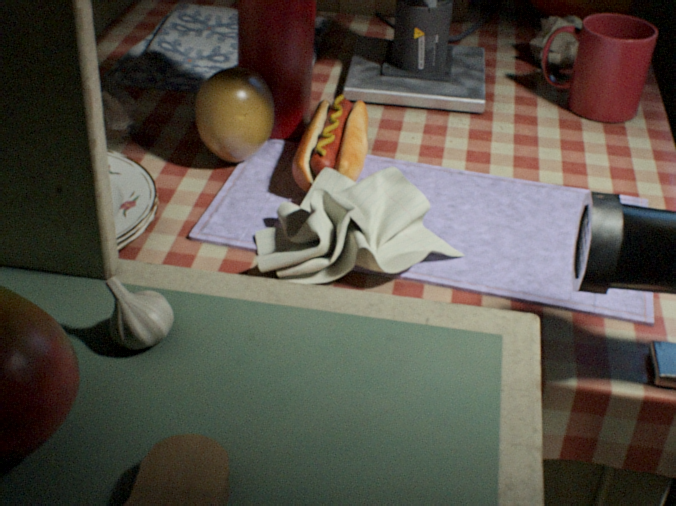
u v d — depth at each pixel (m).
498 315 0.620
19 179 0.590
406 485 0.494
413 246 0.827
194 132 0.991
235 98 0.876
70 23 0.524
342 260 0.796
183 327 0.591
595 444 0.726
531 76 1.155
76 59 0.536
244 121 0.885
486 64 1.178
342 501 0.483
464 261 0.814
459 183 0.924
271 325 0.597
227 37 1.185
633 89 1.038
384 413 0.537
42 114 0.561
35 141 0.572
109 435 0.512
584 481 0.782
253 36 0.925
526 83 1.137
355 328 0.598
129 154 0.946
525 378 0.571
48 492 0.478
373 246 0.815
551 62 1.159
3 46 0.539
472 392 0.555
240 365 0.564
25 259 0.627
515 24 1.297
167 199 0.880
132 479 0.488
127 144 0.962
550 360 0.719
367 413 0.536
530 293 0.781
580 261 0.676
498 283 0.790
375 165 0.945
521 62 1.189
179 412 0.529
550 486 0.791
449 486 0.495
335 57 1.173
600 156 0.993
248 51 0.936
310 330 0.594
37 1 0.520
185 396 0.540
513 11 1.339
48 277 0.626
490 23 1.295
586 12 1.240
